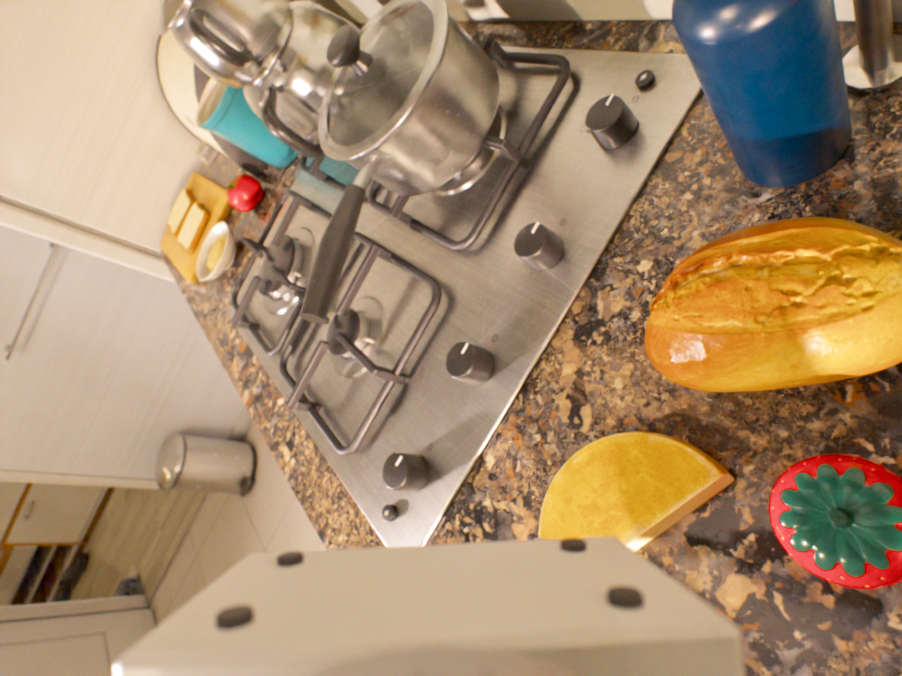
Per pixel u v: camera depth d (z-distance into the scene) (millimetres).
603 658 73
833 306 237
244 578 105
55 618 2417
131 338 2019
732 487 309
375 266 611
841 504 225
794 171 316
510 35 570
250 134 803
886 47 295
